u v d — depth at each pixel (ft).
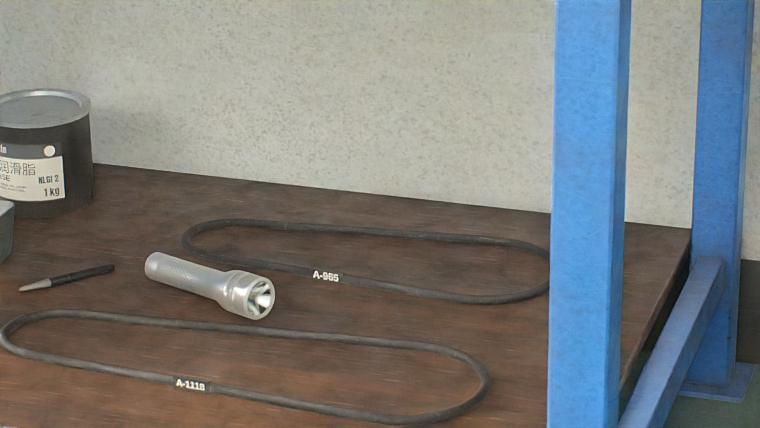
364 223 8.035
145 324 7.214
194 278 7.365
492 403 6.666
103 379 6.851
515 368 6.890
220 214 8.134
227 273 7.274
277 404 6.654
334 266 7.665
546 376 6.834
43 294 7.469
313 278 7.560
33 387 6.804
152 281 7.561
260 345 7.070
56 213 8.125
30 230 8.009
